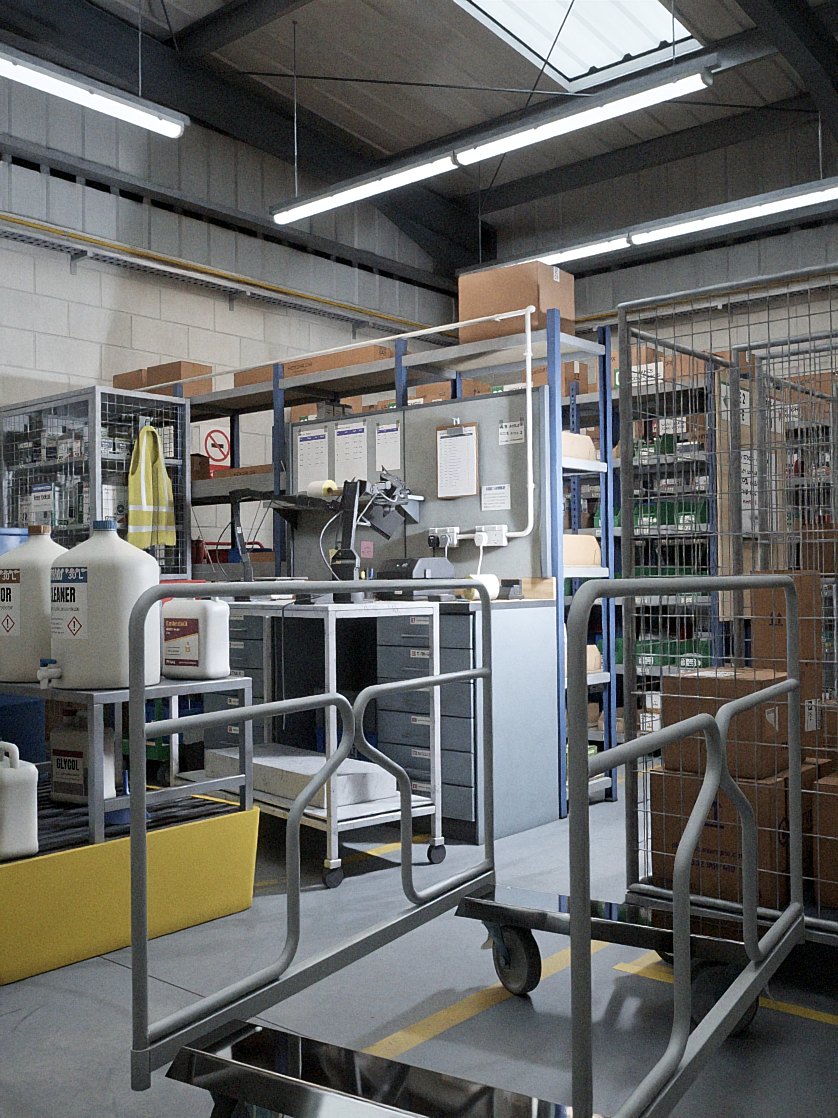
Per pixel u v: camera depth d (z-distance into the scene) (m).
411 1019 2.425
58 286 6.497
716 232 8.142
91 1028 2.393
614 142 8.299
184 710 5.271
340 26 6.916
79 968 2.767
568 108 5.519
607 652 4.782
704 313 8.199
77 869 2.790
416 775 4.162
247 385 5.683
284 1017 2.444
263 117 7.639
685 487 7.804
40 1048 2.292
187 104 7.115
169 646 3.247
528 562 4.484
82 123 6.820
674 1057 1.614
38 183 6.565
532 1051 2.254
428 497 4.836
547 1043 2.291
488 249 9.663
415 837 4.127
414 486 4.890
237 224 7.746
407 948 2.892
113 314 6.788
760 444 3.434
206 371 6.363
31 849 2.725
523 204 9.462
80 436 6.121
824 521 7.439
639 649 5.962
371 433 5.063
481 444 4.644
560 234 9.220
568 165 8.684
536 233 9.383
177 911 3.043
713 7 6.524
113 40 6.699
